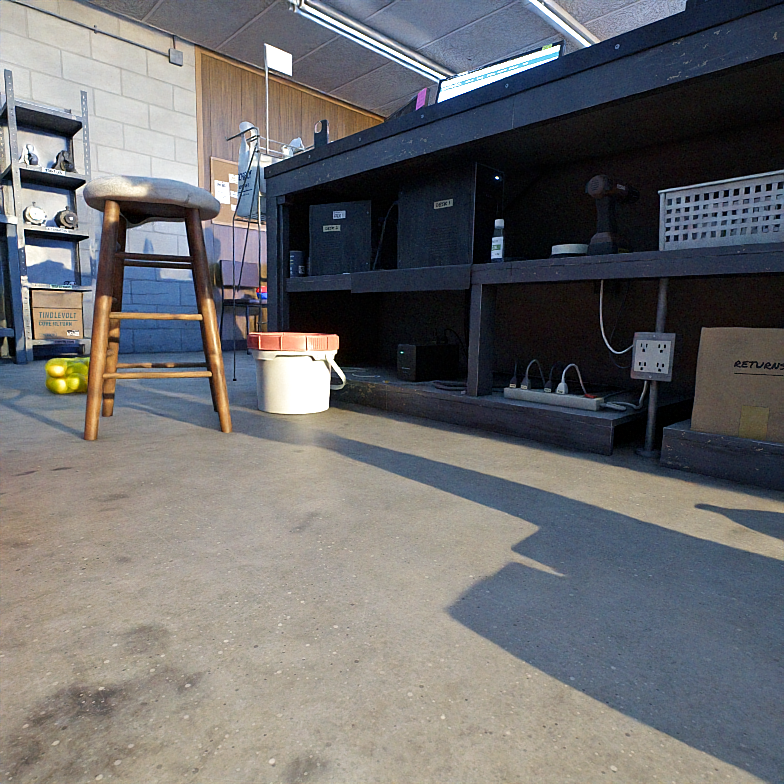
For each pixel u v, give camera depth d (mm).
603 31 4163
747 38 1046
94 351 1364
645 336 1289
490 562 724
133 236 4319
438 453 1311
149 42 4233
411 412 1816
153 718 432
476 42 4361
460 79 2274
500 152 1925
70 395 2097
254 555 730
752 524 885
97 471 1100
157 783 372
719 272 1141
